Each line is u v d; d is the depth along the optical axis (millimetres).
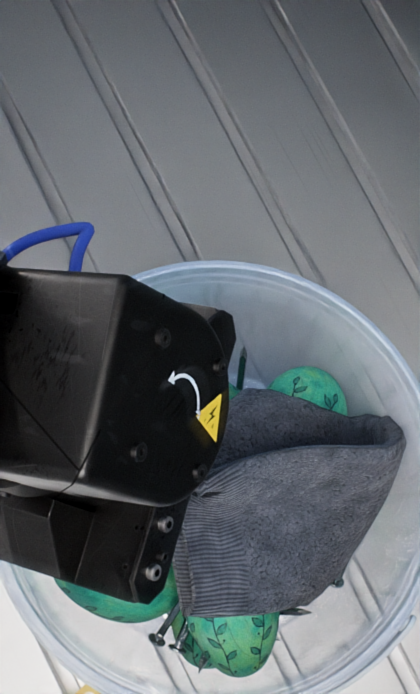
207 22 794
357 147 783
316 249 770
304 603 589
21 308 384
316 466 567
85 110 781
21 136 790
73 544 484
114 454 368
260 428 598
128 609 606
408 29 797
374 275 769
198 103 784
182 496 400
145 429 380
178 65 788
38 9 792
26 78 784
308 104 786
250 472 556
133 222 770
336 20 796
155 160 777
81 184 773
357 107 787
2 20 790
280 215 786
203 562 566
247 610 571
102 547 486
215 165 777
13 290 387
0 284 391
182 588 566
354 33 795
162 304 383
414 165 781
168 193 774
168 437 391
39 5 792
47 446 366
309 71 800
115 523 486
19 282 387
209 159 778
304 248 771
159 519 471
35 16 791
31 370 376
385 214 788
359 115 786
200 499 561
